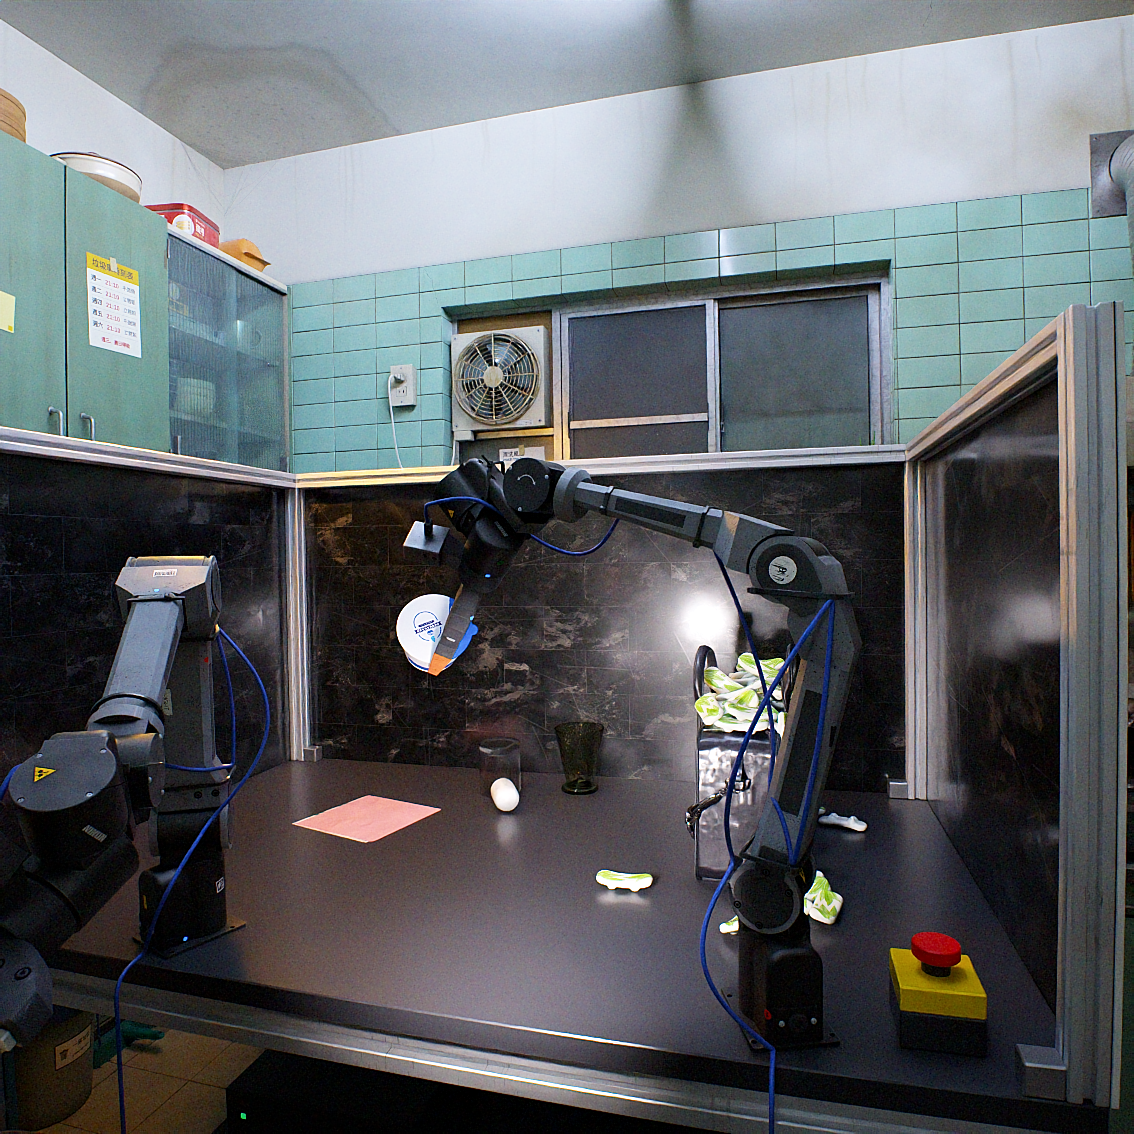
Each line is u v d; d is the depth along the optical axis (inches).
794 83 80.93
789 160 81.25
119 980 29.65
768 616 53.88
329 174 96.28
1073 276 74.15
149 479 49.07
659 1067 25.34
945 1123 23.34
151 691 24.37
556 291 88.44
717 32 75.47
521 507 30.47
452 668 60.35
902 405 78.68
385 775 58.40
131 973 31.18
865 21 73.83
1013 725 31.50
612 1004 27.94
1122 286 73.01
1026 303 75.34
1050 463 26.88
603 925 34.06
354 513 62.41
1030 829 29.31
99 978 32.15
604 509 28.97
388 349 94.38
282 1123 45.21
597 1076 26.32
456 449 95.35
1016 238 75.45
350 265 95.67
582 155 87.37
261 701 59.65
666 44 77.26
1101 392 21.56
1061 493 22.72
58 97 76.65
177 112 87.16
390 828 46.59
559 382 91.61
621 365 89.98
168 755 32.56
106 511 45.81
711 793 37.93
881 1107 23.48
